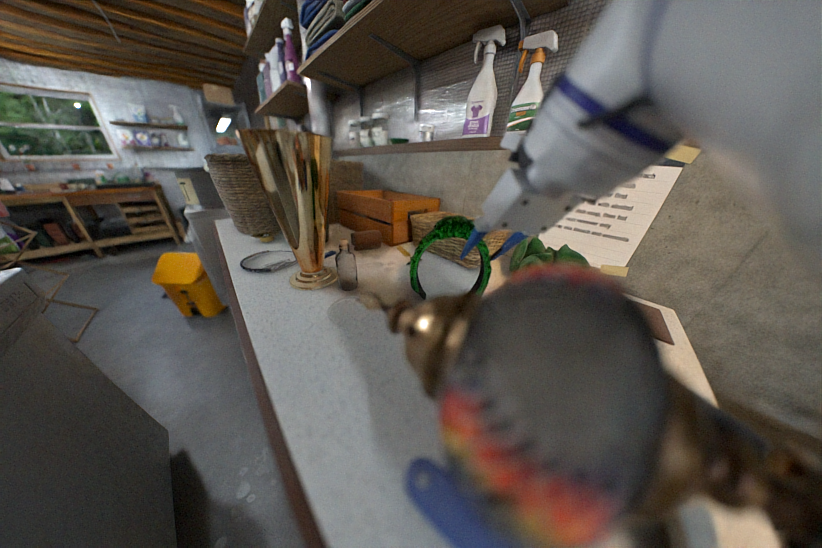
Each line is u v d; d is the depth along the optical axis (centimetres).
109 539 36.5
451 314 12.6
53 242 221.7
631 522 12.5
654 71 7.7
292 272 44.4
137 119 253.1
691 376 23.5
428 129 71.7
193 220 85.4
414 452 16.4
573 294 7.9
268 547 57.9
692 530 11.8
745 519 12.0
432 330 12.9
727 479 7.1
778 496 6.6
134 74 231.6
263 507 66.0
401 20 51.7
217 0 133.3
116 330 133.2
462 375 9.2
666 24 6.6
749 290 30.8
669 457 6.7
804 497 6.3
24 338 39.0
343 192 74.0
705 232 33.0
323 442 16.7
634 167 12.6
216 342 131.4
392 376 22.8
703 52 5.1
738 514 6.9
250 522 62.4
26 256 194.2
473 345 9.5
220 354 123.1
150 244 288.4
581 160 13.4
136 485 50.3
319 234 35.9
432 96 73.9
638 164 12.4
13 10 124.7
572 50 44.5
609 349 6.3
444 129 74.7
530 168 18.8
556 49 42.8
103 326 135.4
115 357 113.8
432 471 12.7
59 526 30.1
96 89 224.5
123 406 60.5
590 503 5.3
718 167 29.7
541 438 6.0
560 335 6.9
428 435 17.6
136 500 47.8
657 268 39.1
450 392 9.8
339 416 18.7
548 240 52.6
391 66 76.8
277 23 101.6
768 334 30.2
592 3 39.4
